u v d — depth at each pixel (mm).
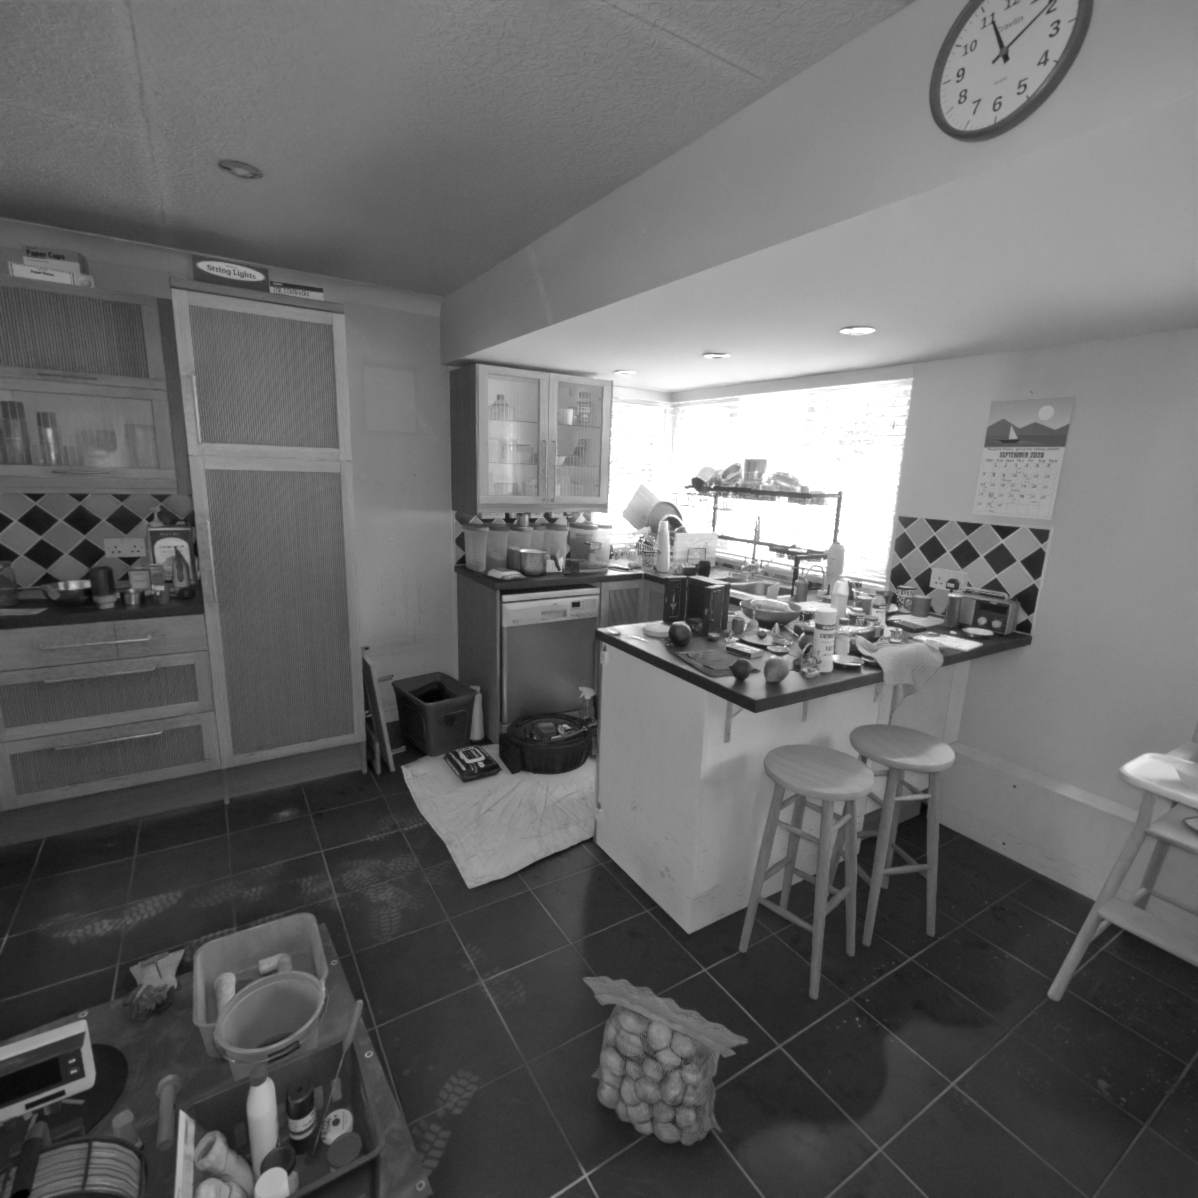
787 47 1267
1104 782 2363
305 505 2674
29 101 1570
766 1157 1413
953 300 1833
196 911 2104
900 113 1170
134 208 2242
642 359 3021
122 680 2448
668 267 1763
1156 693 2208
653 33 1240
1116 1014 1831
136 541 2835
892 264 1543
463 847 2493
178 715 2571
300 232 2420
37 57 1391
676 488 4560
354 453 3291
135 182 2023
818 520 3651
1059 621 2443
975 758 2657
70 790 2425
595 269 2074
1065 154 998
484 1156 1394
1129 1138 1484
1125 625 2267
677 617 2557
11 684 2271
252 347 2459
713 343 2579
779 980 1908
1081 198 1150
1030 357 2450
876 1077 1611
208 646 2597
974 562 2688
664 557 3669
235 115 1599
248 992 1544
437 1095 1524
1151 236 1311
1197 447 2063
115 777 2500
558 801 2860
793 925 2143
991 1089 1591
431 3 1182
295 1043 1411
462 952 1971
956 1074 1628
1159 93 864
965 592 2653
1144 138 944
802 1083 1588
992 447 2589
